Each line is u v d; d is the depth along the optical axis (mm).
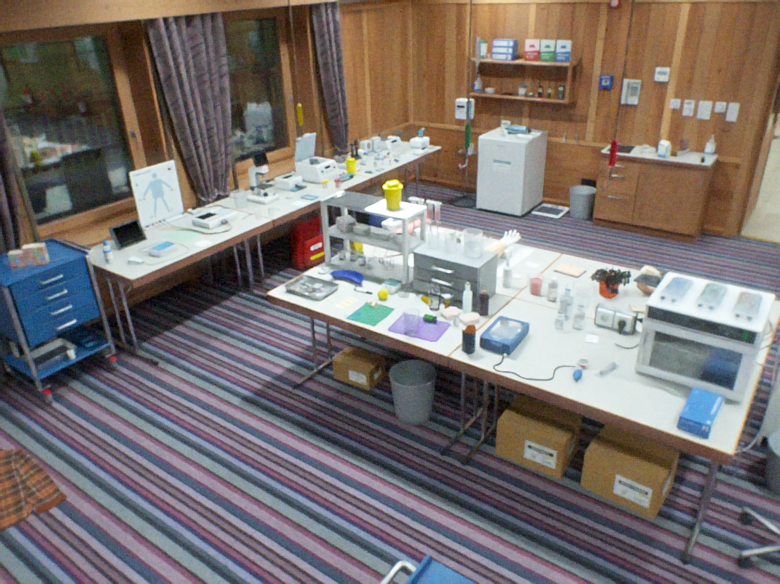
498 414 3905
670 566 2881
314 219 5802
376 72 7115
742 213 6220
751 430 3687
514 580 2845
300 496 3352
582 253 6020
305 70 6321
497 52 6732
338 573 2913
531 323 3426
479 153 6817
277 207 5293
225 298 5453
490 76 7084
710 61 5761
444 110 7603
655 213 6190
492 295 3711
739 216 6166
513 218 6922
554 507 3220
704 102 5910
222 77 5247
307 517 3220
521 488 3345
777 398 3394
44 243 3979
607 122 6522
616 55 6216
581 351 3161
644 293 3686
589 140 6703
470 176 7748
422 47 7448
